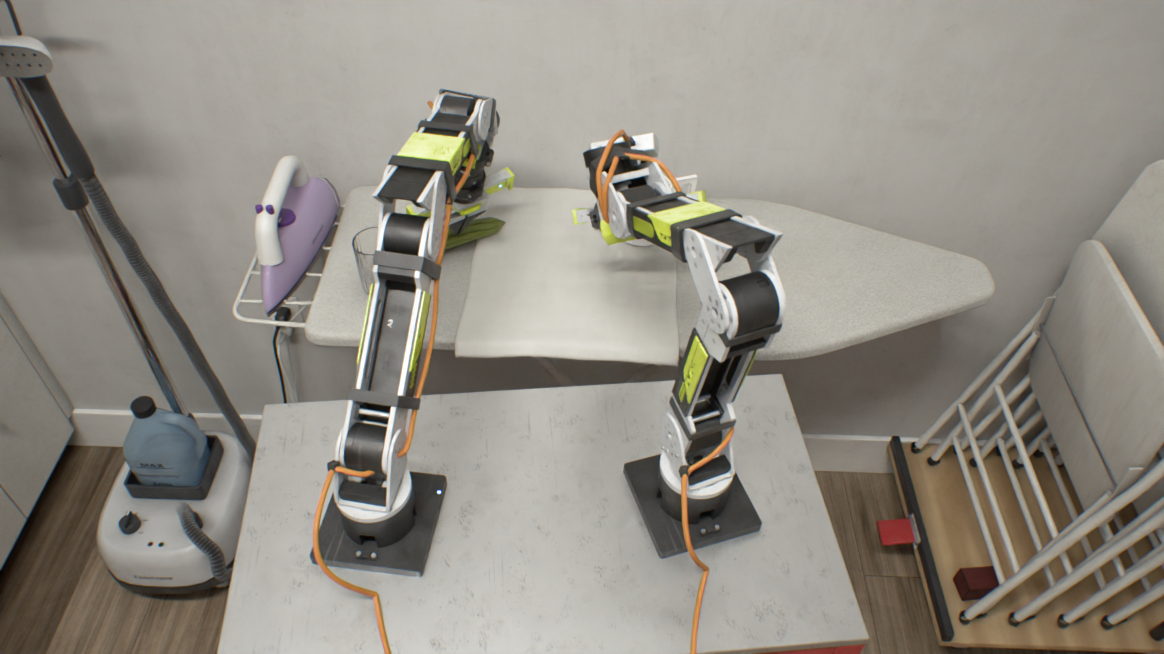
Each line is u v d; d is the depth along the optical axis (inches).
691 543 43.96
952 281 57.68
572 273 57.32
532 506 45.90
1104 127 59.60
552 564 43.64
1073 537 61.33
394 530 42.84
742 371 38.74
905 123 59.76
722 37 55.55
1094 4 53.39
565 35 55.72
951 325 73.82
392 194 40.64
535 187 64.46
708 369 37.24
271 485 46.40
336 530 44.00
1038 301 71.55
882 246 59.93
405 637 40.90
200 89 59.22
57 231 68.73
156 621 76.31
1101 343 60.15
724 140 61.11
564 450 48.39
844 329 54.44
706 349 36.37
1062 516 79.29
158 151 62.98
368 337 42.09
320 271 71.13
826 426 84.24
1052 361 67.58
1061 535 63.17
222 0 54.60
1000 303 71.82
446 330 53.59
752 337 34.62
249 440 76.16
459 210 53.18
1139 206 60.13
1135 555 71.21
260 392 82.64
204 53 57.27
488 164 50.97
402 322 43.29
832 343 53.83
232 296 73.46
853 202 64.73
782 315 34.24
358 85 58.69
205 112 60.52
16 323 75.79
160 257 70.46
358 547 43.38
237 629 40.98
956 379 78.80
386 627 41.21
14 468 76.19
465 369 79.50
